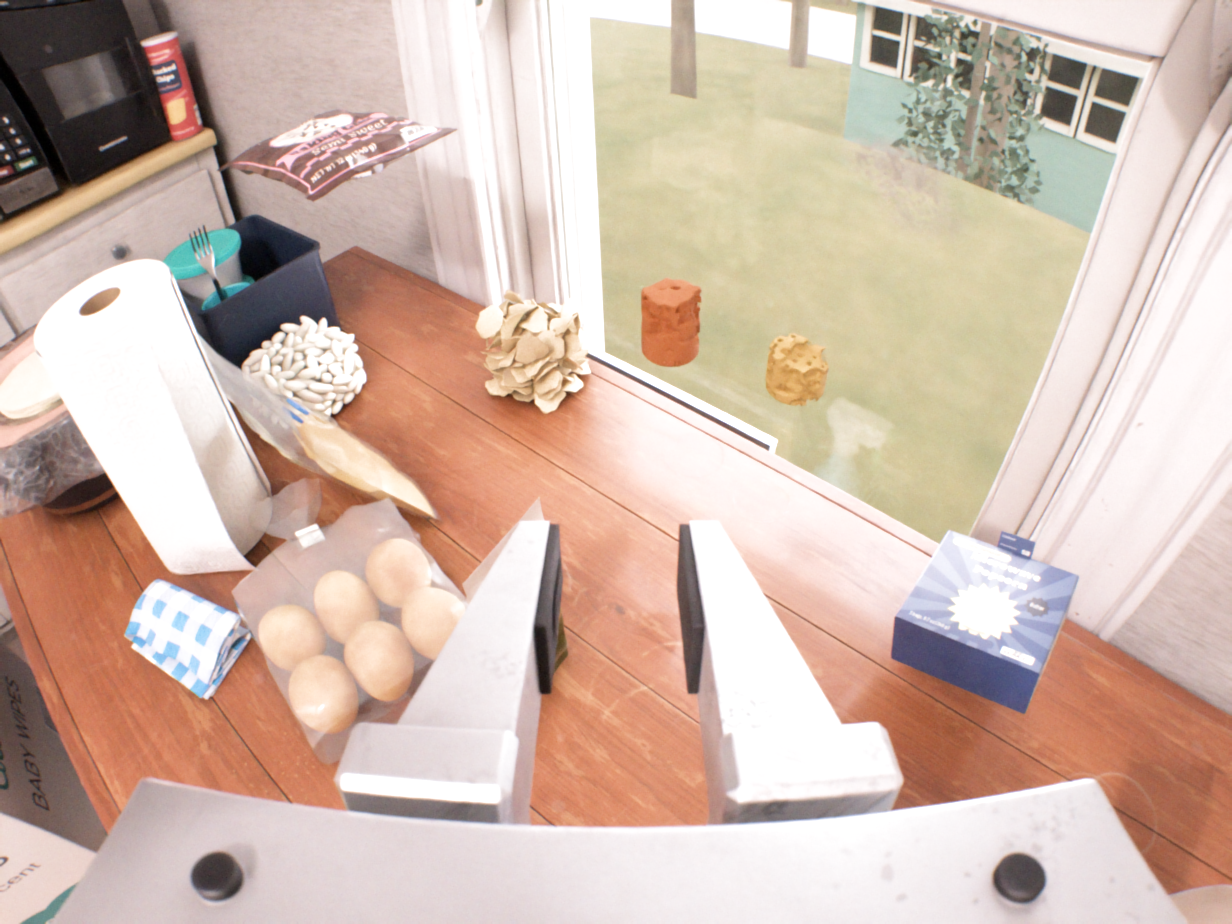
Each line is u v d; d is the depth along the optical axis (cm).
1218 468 43.8
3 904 58.1
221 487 60.6
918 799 47.9
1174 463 46.6
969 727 51.6
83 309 49.0
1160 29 36.2
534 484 71.6
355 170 51.9
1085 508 55.0
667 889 6.6
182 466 54.1
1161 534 50.2
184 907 5.9
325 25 89.8
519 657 10.8
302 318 82.1
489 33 74.1
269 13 97.3
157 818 6.9
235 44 110.6
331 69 95.6
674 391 94.4
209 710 54.3
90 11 101.3
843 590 61.6
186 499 56.3
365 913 6.2
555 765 51.7
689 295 49.8
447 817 8.3
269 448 76.7
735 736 8.8
